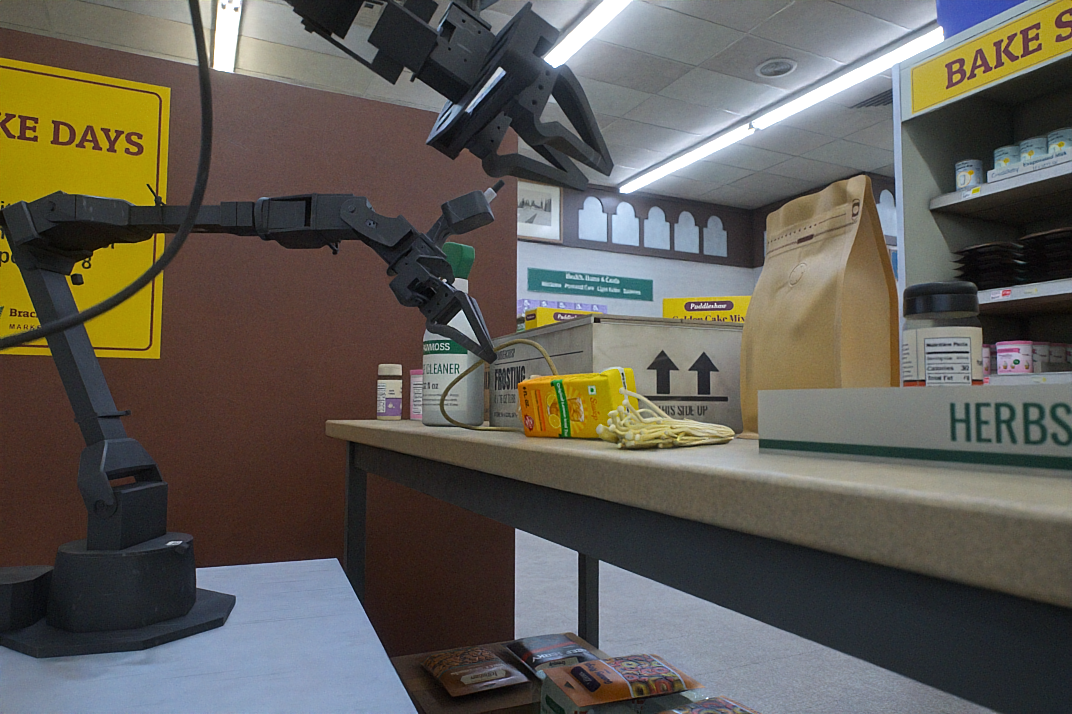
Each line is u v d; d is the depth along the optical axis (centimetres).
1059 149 199.3
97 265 138.7
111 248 139.9
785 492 30.7
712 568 41.1
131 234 76.9
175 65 146.9
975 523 23.3
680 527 43.8
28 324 133.2
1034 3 191.4
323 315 157.3
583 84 644.1
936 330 45.5
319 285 157.3
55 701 54.2
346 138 161.8
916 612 29.6
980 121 245.7
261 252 152.3
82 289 137.3
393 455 105.5
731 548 39.7
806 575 34.8
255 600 82.3
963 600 27.8
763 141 780.4
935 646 28.8
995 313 237.4
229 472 147.1
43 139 135.9
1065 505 21.6
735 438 65.4
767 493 31.7
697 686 92.5
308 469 154.0
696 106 690.3
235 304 149.4
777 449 43.3
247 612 77.5
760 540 37.7
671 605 280.8
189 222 29.8
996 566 22.6
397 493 162.4
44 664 61.8
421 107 695.7
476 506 74.7
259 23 543.5
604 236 936.9
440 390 95.7
